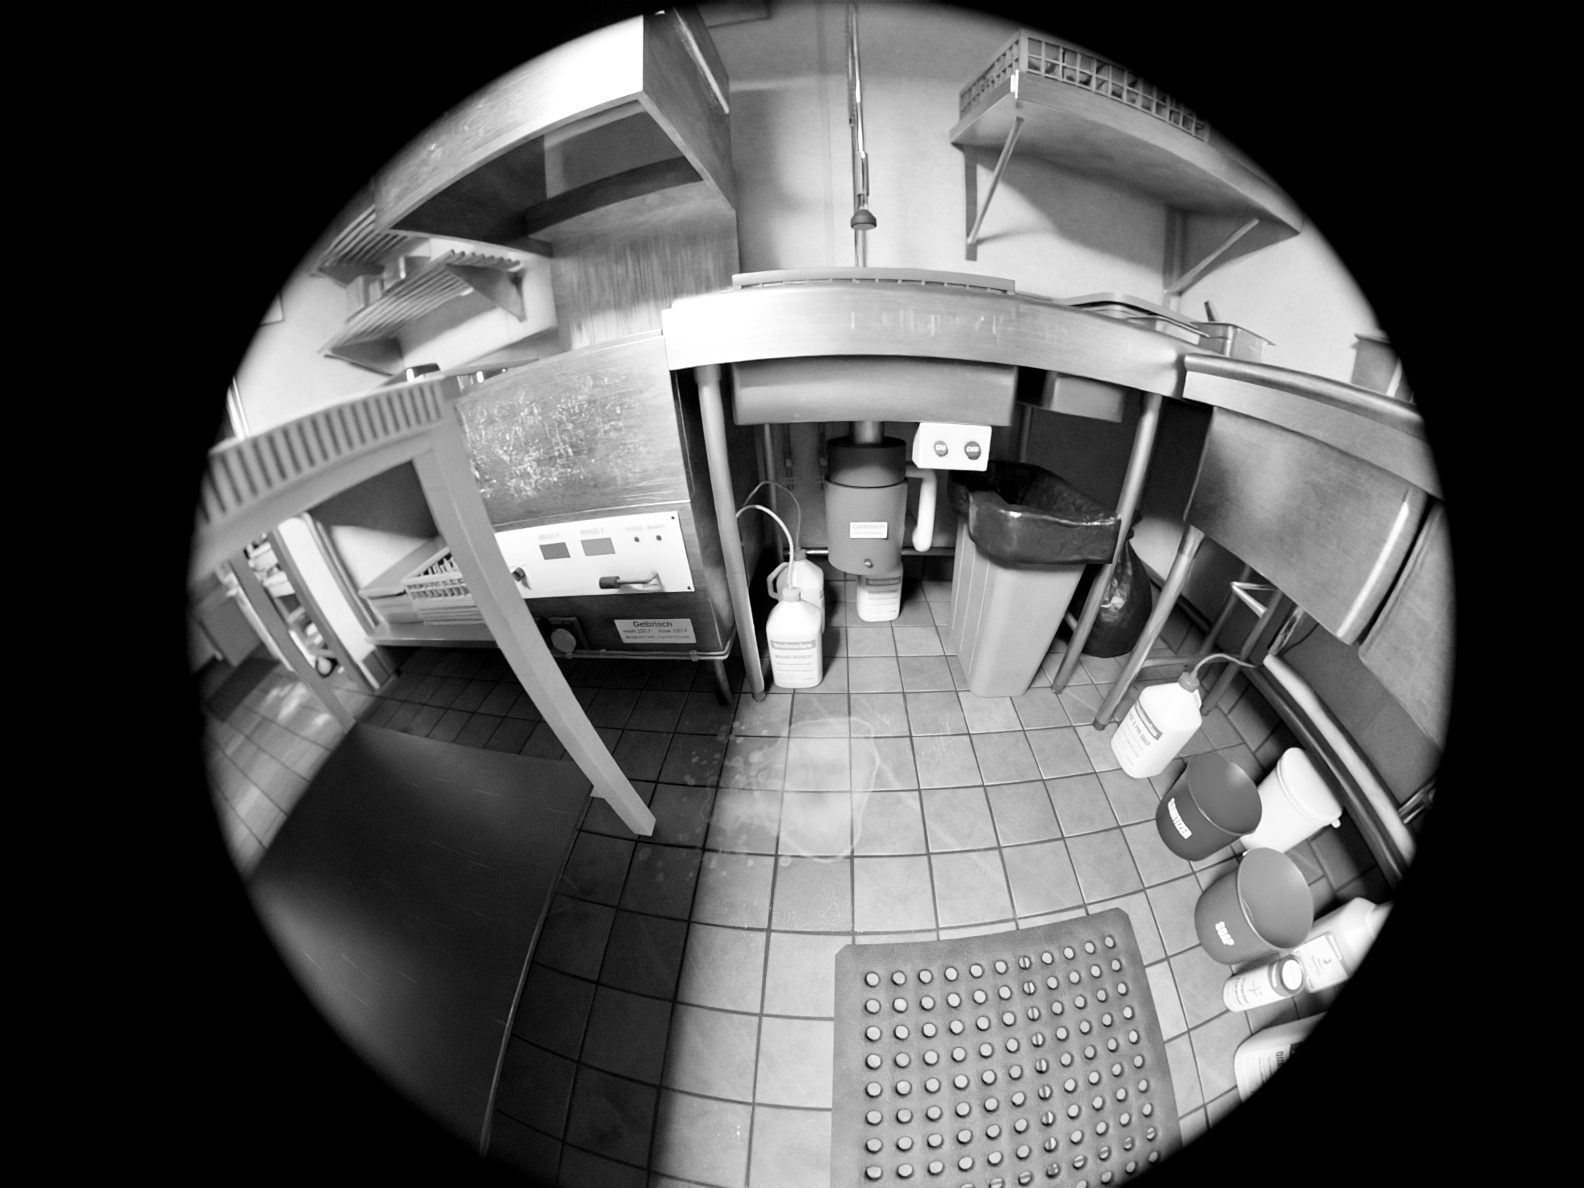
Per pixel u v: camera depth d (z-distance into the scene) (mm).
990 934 570
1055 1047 375
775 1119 335
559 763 647
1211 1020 316
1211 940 417
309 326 516
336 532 887
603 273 874
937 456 693
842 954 566
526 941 380
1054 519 678
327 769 537
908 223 843
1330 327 344
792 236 884
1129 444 1198
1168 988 400
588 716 1045
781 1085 383
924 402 633
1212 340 520
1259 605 390
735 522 781
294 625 957
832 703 1079
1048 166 651
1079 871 640
